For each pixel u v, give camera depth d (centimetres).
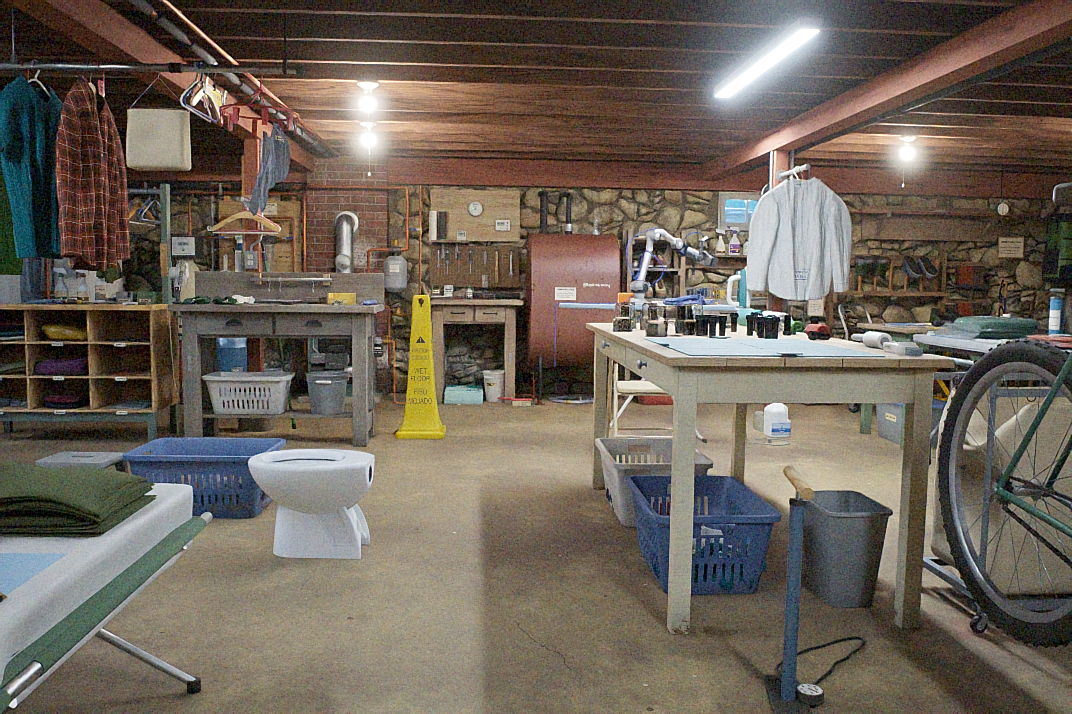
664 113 551.6
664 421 641.2
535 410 687.6
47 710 202.5
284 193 740.6
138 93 494.7
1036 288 809.4
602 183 768.3
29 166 351.3
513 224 762.7
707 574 284.7
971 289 799.7
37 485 182.6
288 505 316.5
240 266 575.0
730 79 435.0
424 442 547.7
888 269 799.7
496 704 210.5
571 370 782.8
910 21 354.0
